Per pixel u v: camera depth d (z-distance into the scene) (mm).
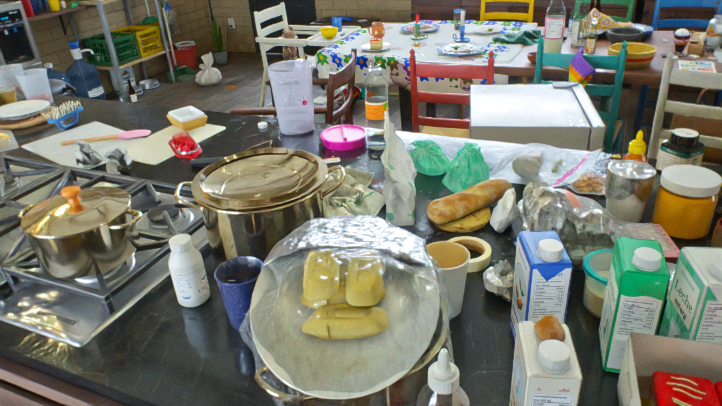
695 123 2476
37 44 4858
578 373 624
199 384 901
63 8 4806
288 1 6268
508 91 2290
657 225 1164
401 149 1378
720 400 733
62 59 5093
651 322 808
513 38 3404
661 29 4473
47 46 4941
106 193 1158
